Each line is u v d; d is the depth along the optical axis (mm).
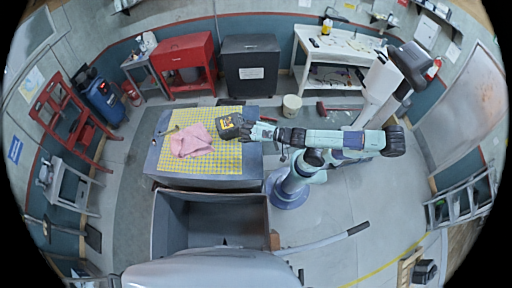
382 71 711
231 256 284
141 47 1694
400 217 1045
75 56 1050
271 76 1926
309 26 1887
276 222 1273
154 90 2511
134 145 1793
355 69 2412
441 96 1074
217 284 170
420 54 217
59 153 806
